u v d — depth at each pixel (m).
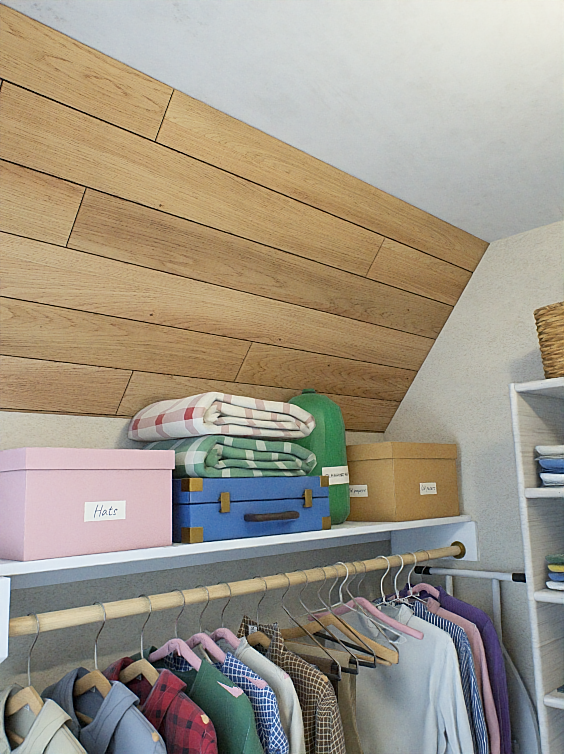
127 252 1.456
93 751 1.156
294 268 1.776
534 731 1.931
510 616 2.073
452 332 2.322
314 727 1.383
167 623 1.711
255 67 1.273
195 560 1.777
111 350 1.567
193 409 1.482
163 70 1.273
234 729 1.216
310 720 1.376
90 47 1.195
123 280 1.487
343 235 1.819
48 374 1.501
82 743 1.187
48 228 1.324
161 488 1.364
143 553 1.297
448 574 2.172
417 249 2.042
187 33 1.172
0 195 1.237
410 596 2.069
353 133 1.523
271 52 1.230
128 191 1.382
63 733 1.046
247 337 1.808
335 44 1.214
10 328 1.388
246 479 1.530
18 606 1.449
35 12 1.109
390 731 1.836
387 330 2.165
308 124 1.479
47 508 1.177
